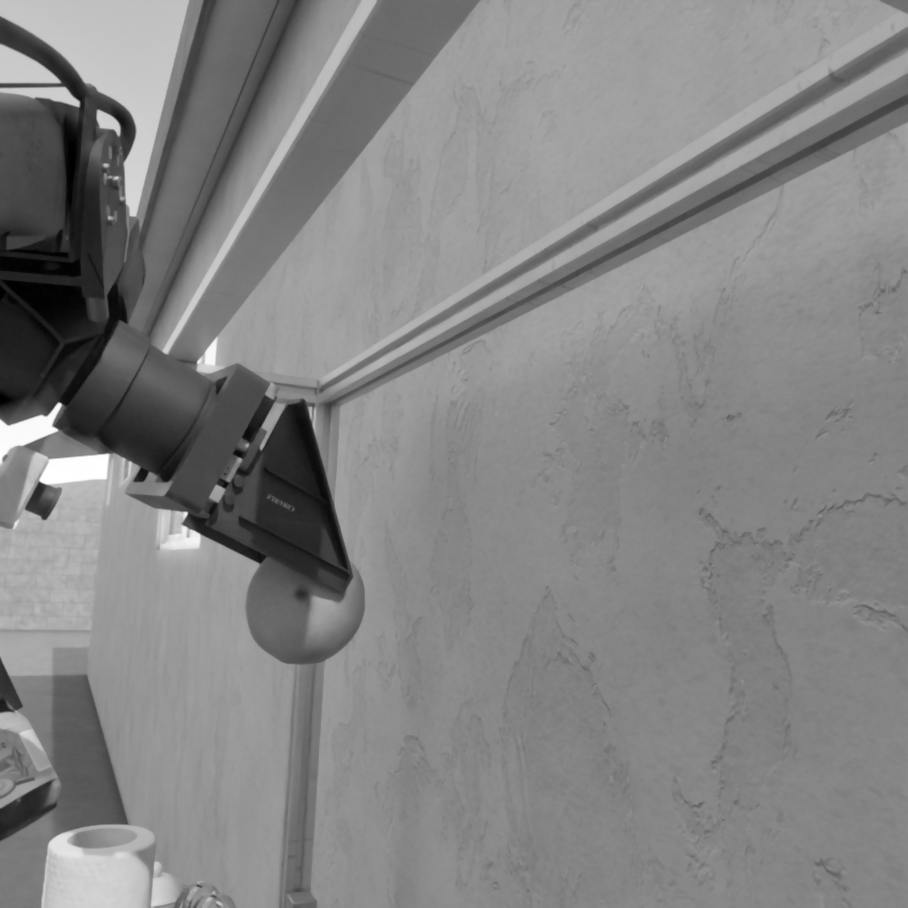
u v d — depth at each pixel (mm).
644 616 619
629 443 655
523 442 807
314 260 1609
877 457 455
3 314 366
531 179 845
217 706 2042
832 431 483
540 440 779
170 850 2470
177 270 3919
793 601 496
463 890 828
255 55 2228
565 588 717
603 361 699
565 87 801
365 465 1221
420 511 1019
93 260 355
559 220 786
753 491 533
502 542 825
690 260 611
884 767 433
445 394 986
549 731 718
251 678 1744
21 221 291
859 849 441
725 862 524
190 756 2318
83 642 11001
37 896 2756
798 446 504
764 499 525
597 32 758
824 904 457
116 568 5659
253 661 1743
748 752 516
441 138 1077
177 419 403
